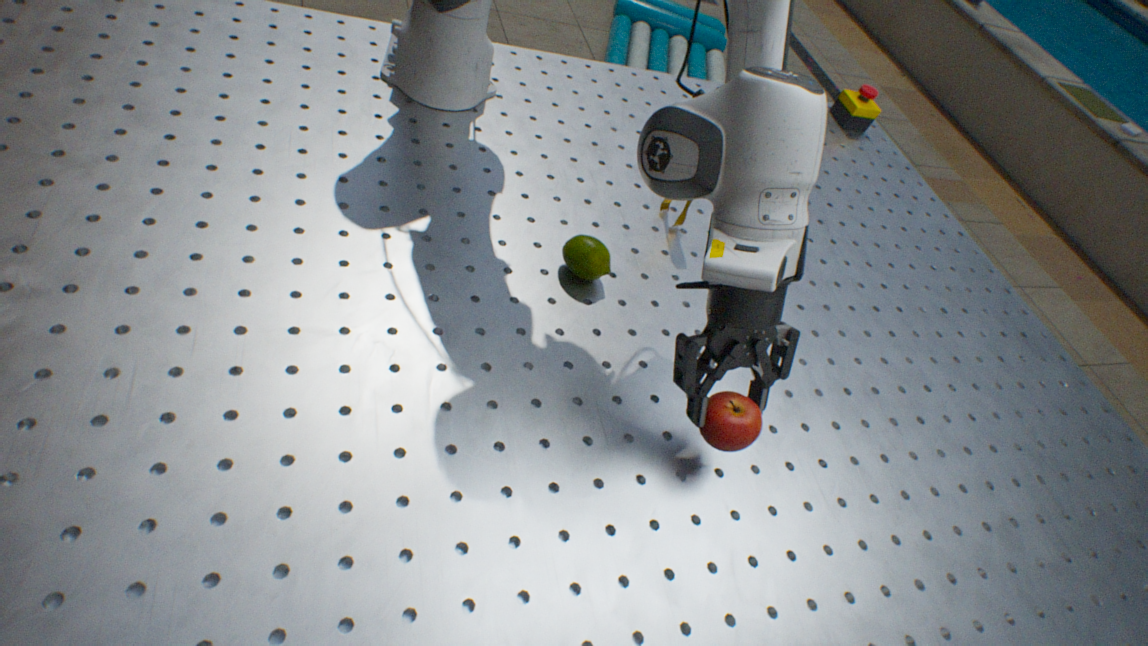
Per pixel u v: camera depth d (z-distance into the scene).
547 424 0.679
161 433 0.555
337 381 0.636
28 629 0.448
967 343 1.009
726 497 0.689
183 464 0.544
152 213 0.697
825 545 0.692
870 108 1.353
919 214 1.235
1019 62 3.685
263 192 0.764
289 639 0.488
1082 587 0.762
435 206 0.839
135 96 0.800
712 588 0.618
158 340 0.607
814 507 0.717
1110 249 3.301
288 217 0.751
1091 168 3.377
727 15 0.663
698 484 0.689
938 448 0.838
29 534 0.482
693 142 0.565
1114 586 0.779
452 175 0.889
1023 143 3.693
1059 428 0.942
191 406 0.577
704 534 0.653
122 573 0.483
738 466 0.721
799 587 0.648
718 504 0.681
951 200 3.328
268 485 0.554
